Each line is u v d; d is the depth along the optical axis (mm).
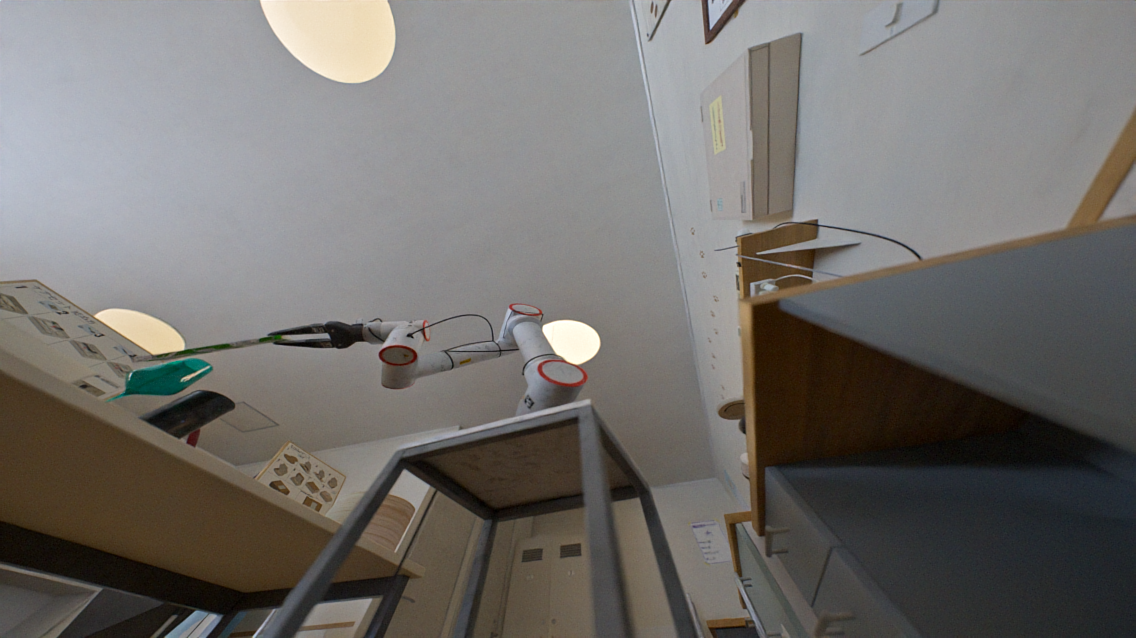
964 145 443
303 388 2517
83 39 1282
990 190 434
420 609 1761
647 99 1424
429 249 1838
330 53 1252
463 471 558
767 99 674
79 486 550
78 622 983
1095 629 291
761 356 387
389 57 1294
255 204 1675
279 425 2787
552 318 2144
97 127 1461
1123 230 285
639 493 571
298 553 745
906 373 409
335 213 1708
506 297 2040
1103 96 324
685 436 2980
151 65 1333
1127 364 154
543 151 1546
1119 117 320
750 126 703
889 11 460
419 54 1325
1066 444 436
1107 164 334
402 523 901
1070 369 159
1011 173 408
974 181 447
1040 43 349
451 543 2182
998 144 410
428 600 1832
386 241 1806
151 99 1402
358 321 784
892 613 335
